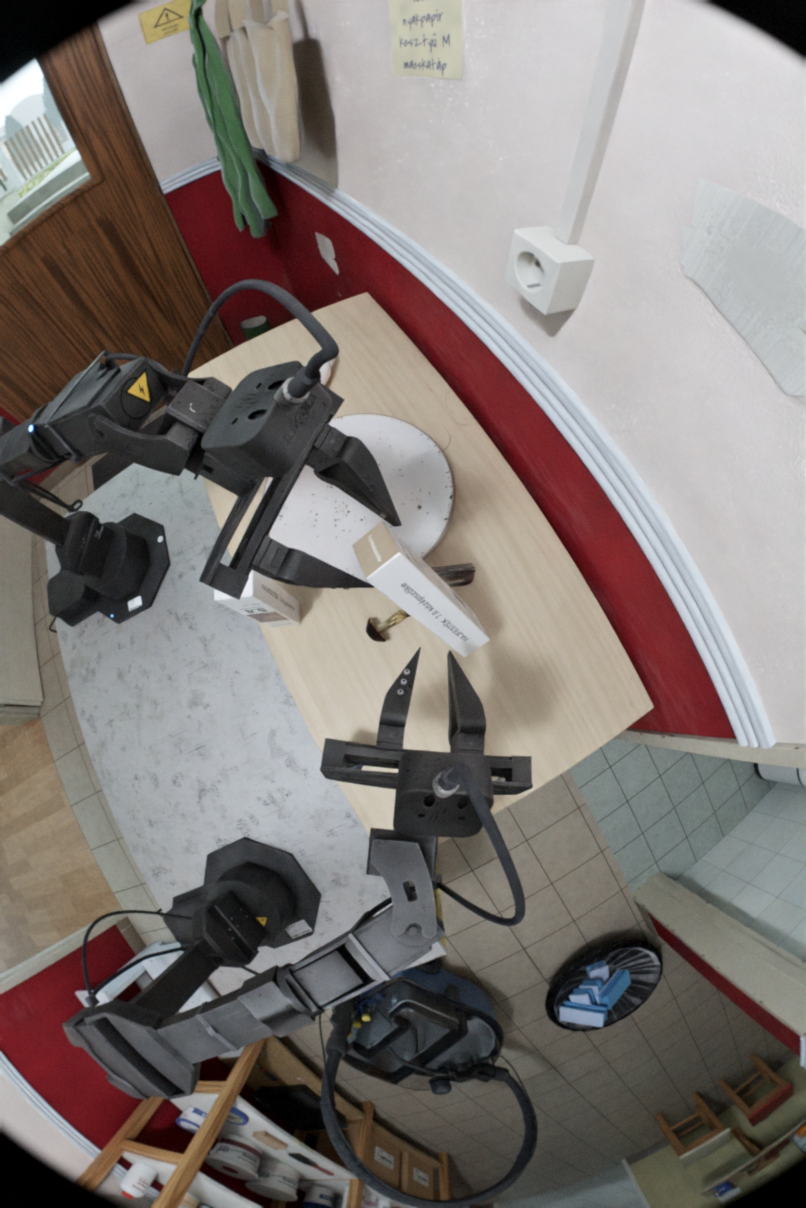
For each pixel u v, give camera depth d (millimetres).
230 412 160
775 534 241
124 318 1007
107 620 646
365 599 545
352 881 563
